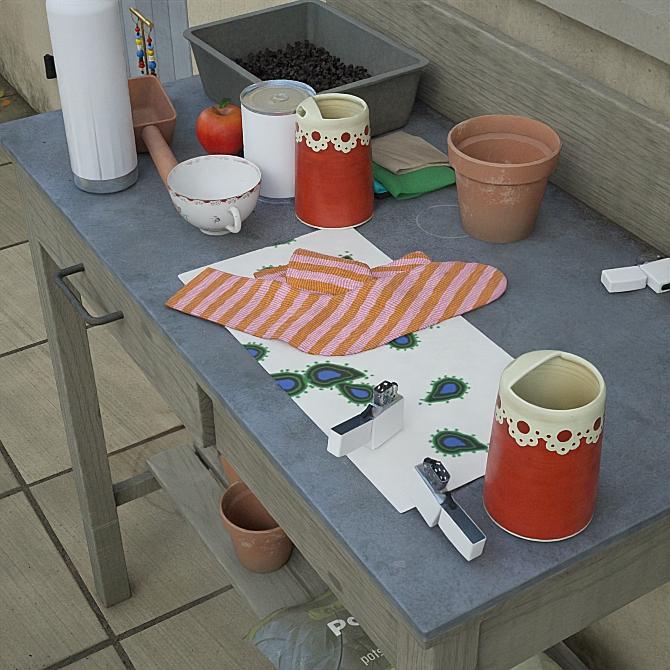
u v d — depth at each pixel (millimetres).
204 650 1843
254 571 1647
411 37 1456
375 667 1433
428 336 1079
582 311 1113
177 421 2285
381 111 1384
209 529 1719
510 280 1156
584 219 1245
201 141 1342
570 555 864
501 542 875
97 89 1227
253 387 1026
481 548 849
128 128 1278
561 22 1338
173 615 1901
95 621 1890
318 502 911
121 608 1912
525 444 828
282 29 1535
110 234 1235
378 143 1363
